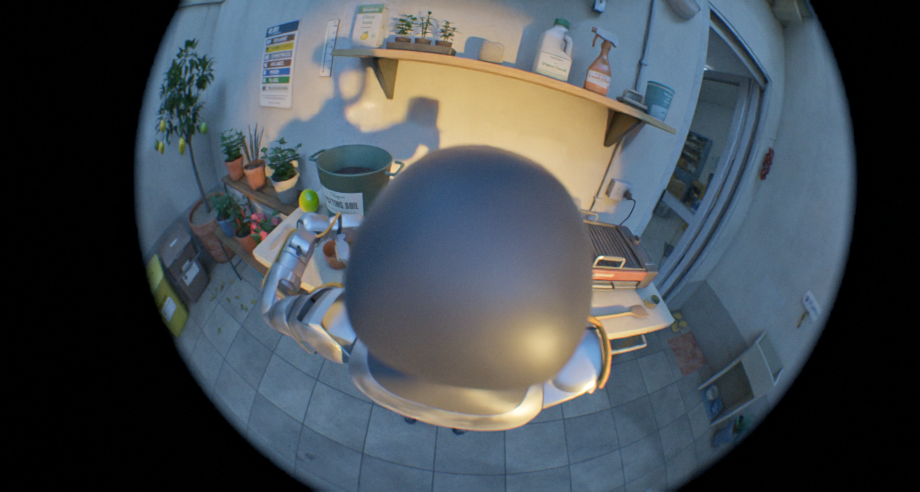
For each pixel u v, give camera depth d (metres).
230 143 0.614
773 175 0.775
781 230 0.619
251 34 0.514
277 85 0.669
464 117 0.785
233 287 0.656
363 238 0.063
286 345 0.627
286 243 0.287
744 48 0.572
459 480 0.292
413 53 0.523
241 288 0.704
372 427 0.464
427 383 0.120
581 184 0.896
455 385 0.050
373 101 0.750
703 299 1.247
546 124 0.796
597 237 0.742
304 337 0.142
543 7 0.618
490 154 0.089
